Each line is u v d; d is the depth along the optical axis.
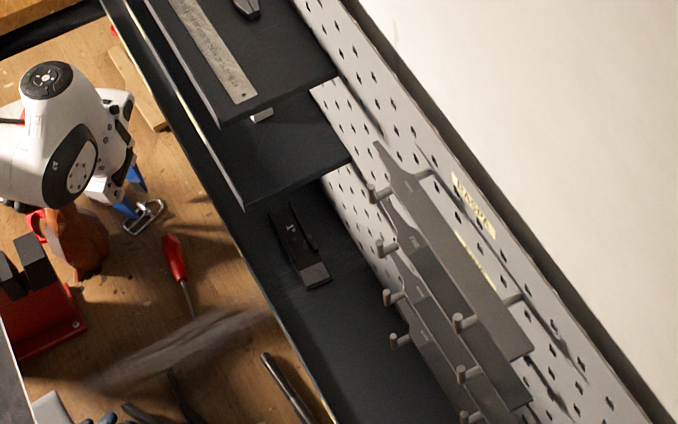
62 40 2.110
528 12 0.781
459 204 1.052
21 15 2.179
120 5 1.855
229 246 1.820
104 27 2.118
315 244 1.547
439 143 1.029
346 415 1.417
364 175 1.342
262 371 1.691
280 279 1.536
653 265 0.773
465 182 1.009
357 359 1.458
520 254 0.957
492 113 0.925
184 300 1.773
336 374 1.450
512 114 0.887
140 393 1.692
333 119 1.363
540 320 0.984
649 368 0.855
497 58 0.866
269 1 1.312
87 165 1.576
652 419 0.894
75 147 1.547
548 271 0.964
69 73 1.549
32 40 2.312
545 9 0.755
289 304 1.513
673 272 0.750
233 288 1.776
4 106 2.030
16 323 1.711
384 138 1.191
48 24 2.303
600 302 0.888
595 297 0.893
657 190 0.720
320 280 1.523
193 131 1.694
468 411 1.218
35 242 1.649
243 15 1.303
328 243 1.560
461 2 0.884
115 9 1.851
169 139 1.954
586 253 0.871
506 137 0.920
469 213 1.037
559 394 1.024
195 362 1.711
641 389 0.888
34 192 1.538
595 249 0.852
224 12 1.309
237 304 1.759
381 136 1.199
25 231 1.877
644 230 0.762
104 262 1.827
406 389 1.428
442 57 0.976
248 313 1.749
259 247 1.568
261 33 1.285
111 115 1.651
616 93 0.715
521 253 0.954
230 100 1.235
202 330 1.740
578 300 0.929
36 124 1.533
